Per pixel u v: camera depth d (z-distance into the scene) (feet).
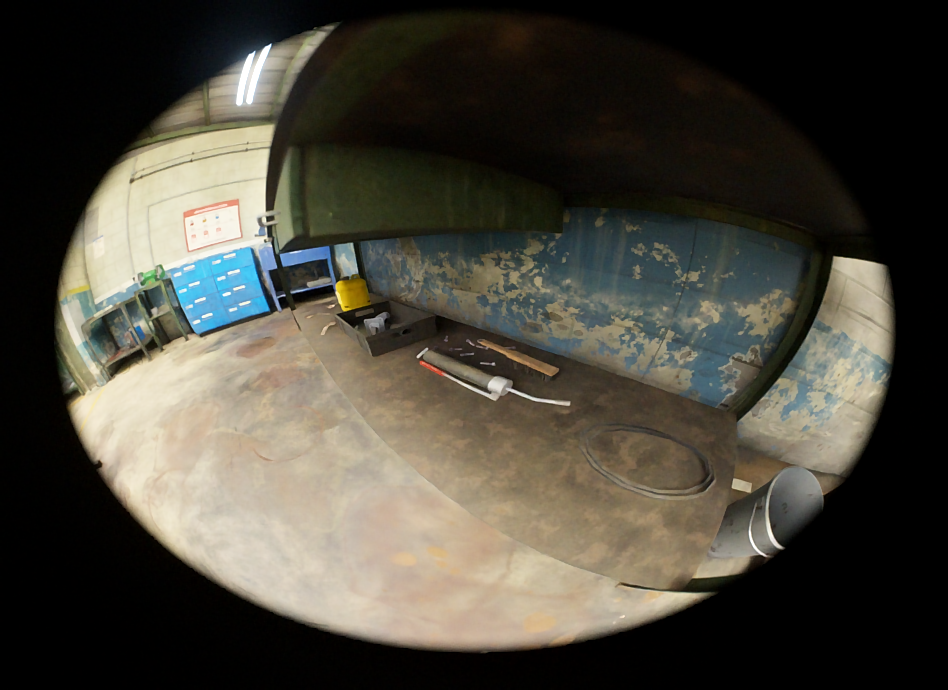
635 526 0.657
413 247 3.895
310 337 3.260
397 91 0.244
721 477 0.756
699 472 0.891
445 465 1.307
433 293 4.089
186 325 4.674
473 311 3.573
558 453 1.366
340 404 2.605
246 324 5.512
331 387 2.933
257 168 4.179
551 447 1.427
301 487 1.333
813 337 0.635
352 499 1.336
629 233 1.648
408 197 0.815
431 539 1.027
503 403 1.932
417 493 1.495
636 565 0.351
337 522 1.052
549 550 0.625
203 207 3.519
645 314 1.883
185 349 3.722
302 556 0.561
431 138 0.605
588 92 0.220
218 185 3.458
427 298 4.295
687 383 1.761
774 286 0.881
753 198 0.497
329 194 0.599
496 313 3.258
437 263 3.642
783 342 0.870
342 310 4.530
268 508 0.957
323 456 1.775
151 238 2.356
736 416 1.272
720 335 1.401
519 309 2.946
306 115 0.246
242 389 2.621
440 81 0.218
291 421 2.188
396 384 2.199
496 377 2.036
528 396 1.867
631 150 0.546
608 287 2.040
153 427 1.106
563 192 1.631
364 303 4.428
